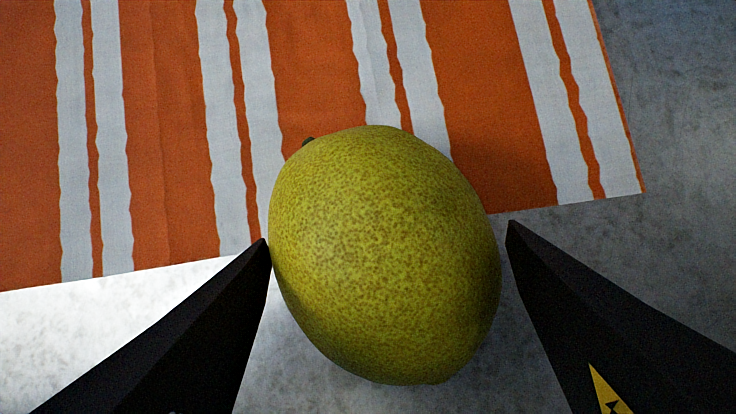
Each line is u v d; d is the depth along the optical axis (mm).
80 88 169
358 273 77
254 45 166
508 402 136
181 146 161
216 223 154
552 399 135
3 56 175
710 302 136
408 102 156
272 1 169
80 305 154
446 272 78
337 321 81
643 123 148
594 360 61
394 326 77
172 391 64
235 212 154
